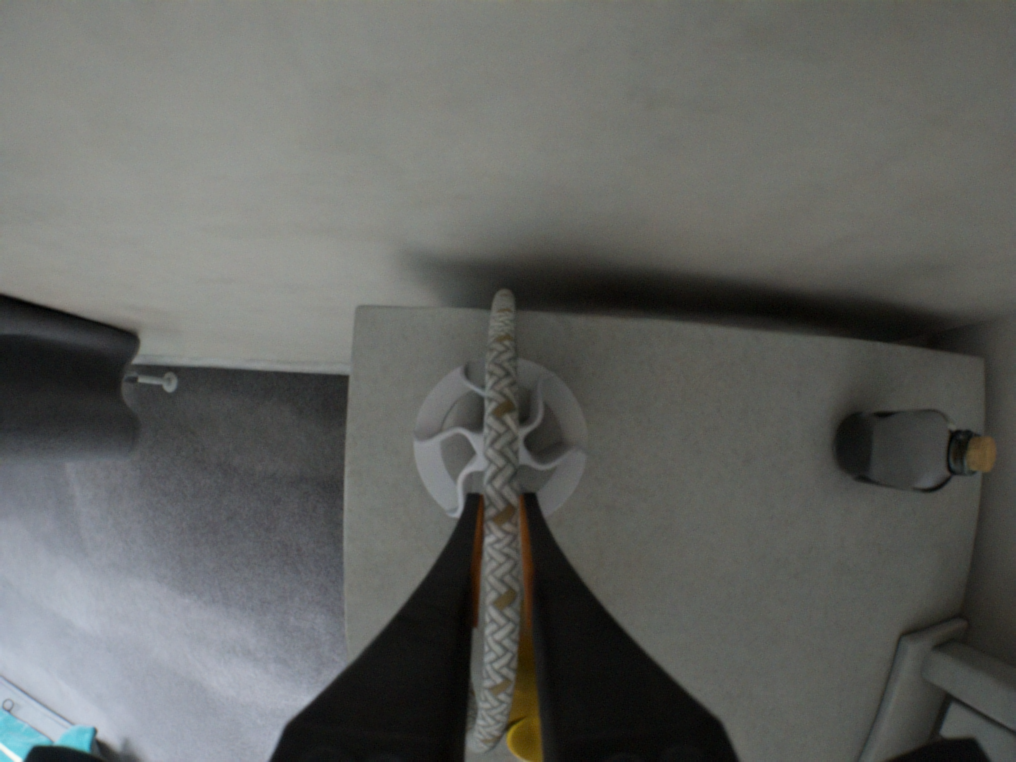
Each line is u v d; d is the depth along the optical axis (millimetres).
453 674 63
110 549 970
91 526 974
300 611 964
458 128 132
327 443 990
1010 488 213
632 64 97
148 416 995
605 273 270
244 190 168
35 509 975
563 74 104
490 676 129
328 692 56
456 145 142
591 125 126
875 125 96
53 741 716
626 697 56
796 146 118
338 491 983
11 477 981
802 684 224
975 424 234
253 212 191
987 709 138
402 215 200
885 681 222
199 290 333
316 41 90
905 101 82
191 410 995
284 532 977
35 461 381
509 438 138
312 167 154
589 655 66
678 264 243
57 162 119
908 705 206
